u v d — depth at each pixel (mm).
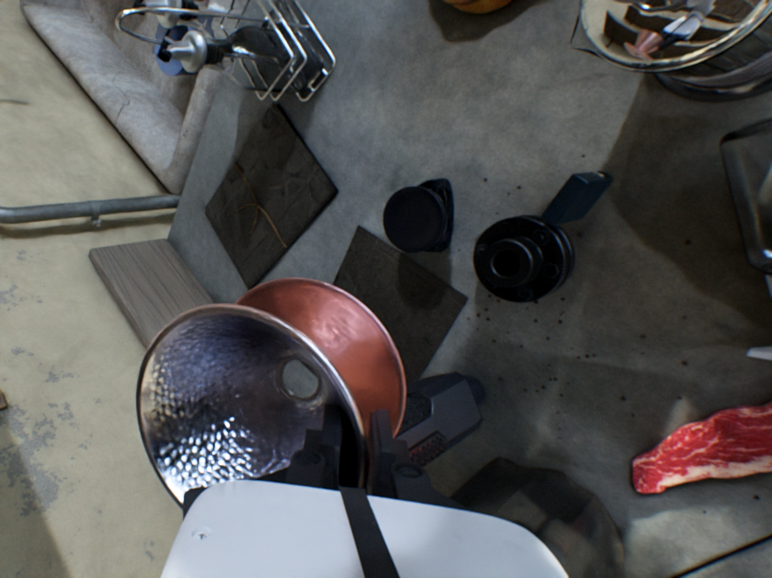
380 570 115
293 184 625
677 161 357
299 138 610
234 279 756
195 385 271
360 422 198
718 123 339
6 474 540
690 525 385
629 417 404
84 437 599
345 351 274
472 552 129
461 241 485
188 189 807
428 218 438
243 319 225
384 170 535
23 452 563
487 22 436
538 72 413
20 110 1087
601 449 423
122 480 577
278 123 628
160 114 1143
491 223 461
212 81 856
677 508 390
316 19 569
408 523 140
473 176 466
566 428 441
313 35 576
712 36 219
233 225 725
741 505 361
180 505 255
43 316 709
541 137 419
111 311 757
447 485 539
